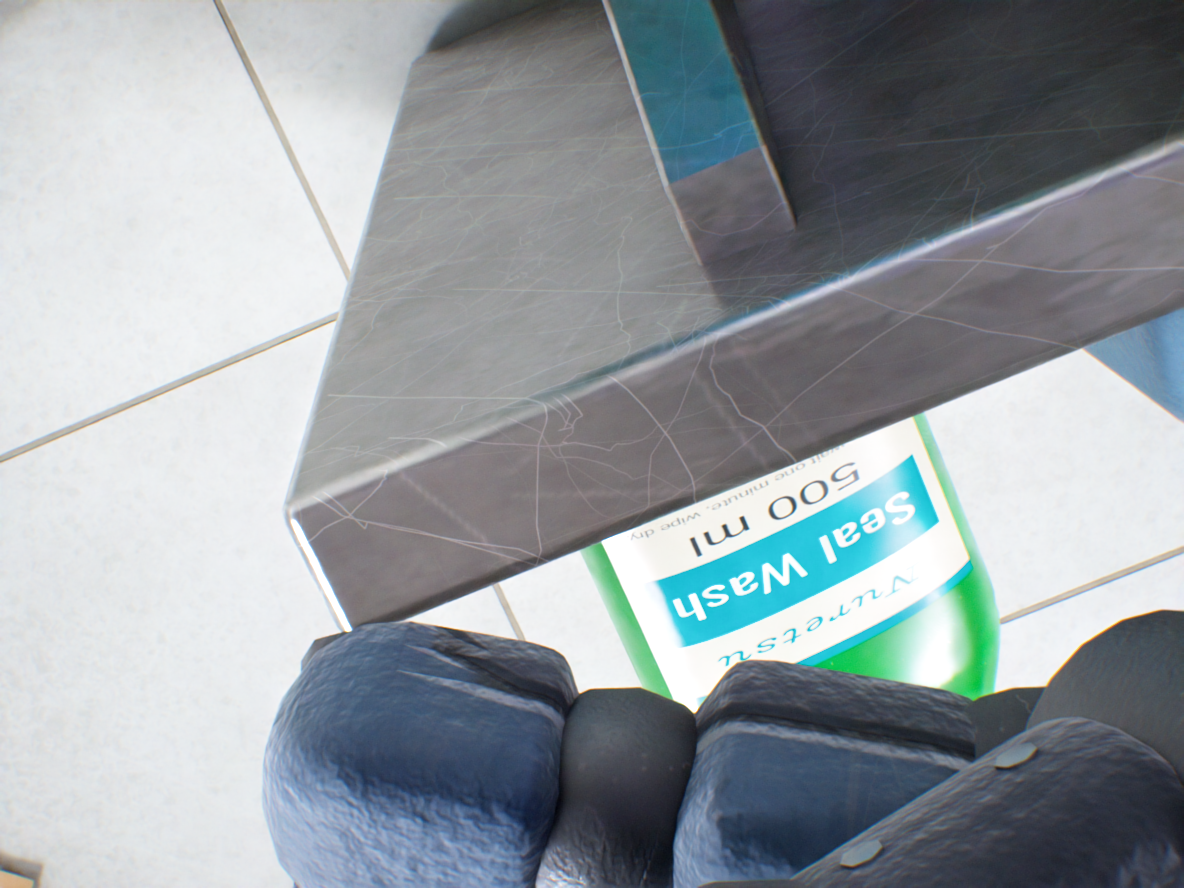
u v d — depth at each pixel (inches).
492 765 5.57
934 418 35.58
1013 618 36.67
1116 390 35.43
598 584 22.20
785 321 18.56
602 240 21.91
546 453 18.91
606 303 20.23
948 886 4.45
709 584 21.59
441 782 5.55
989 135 20.01
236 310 35.01
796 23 26.21
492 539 19.16
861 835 4.74
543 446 18.89
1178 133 18.20
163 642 36.79
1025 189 18.47
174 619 36.66
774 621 21.73
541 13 32.65
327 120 34.06
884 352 18.63
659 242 21.14
